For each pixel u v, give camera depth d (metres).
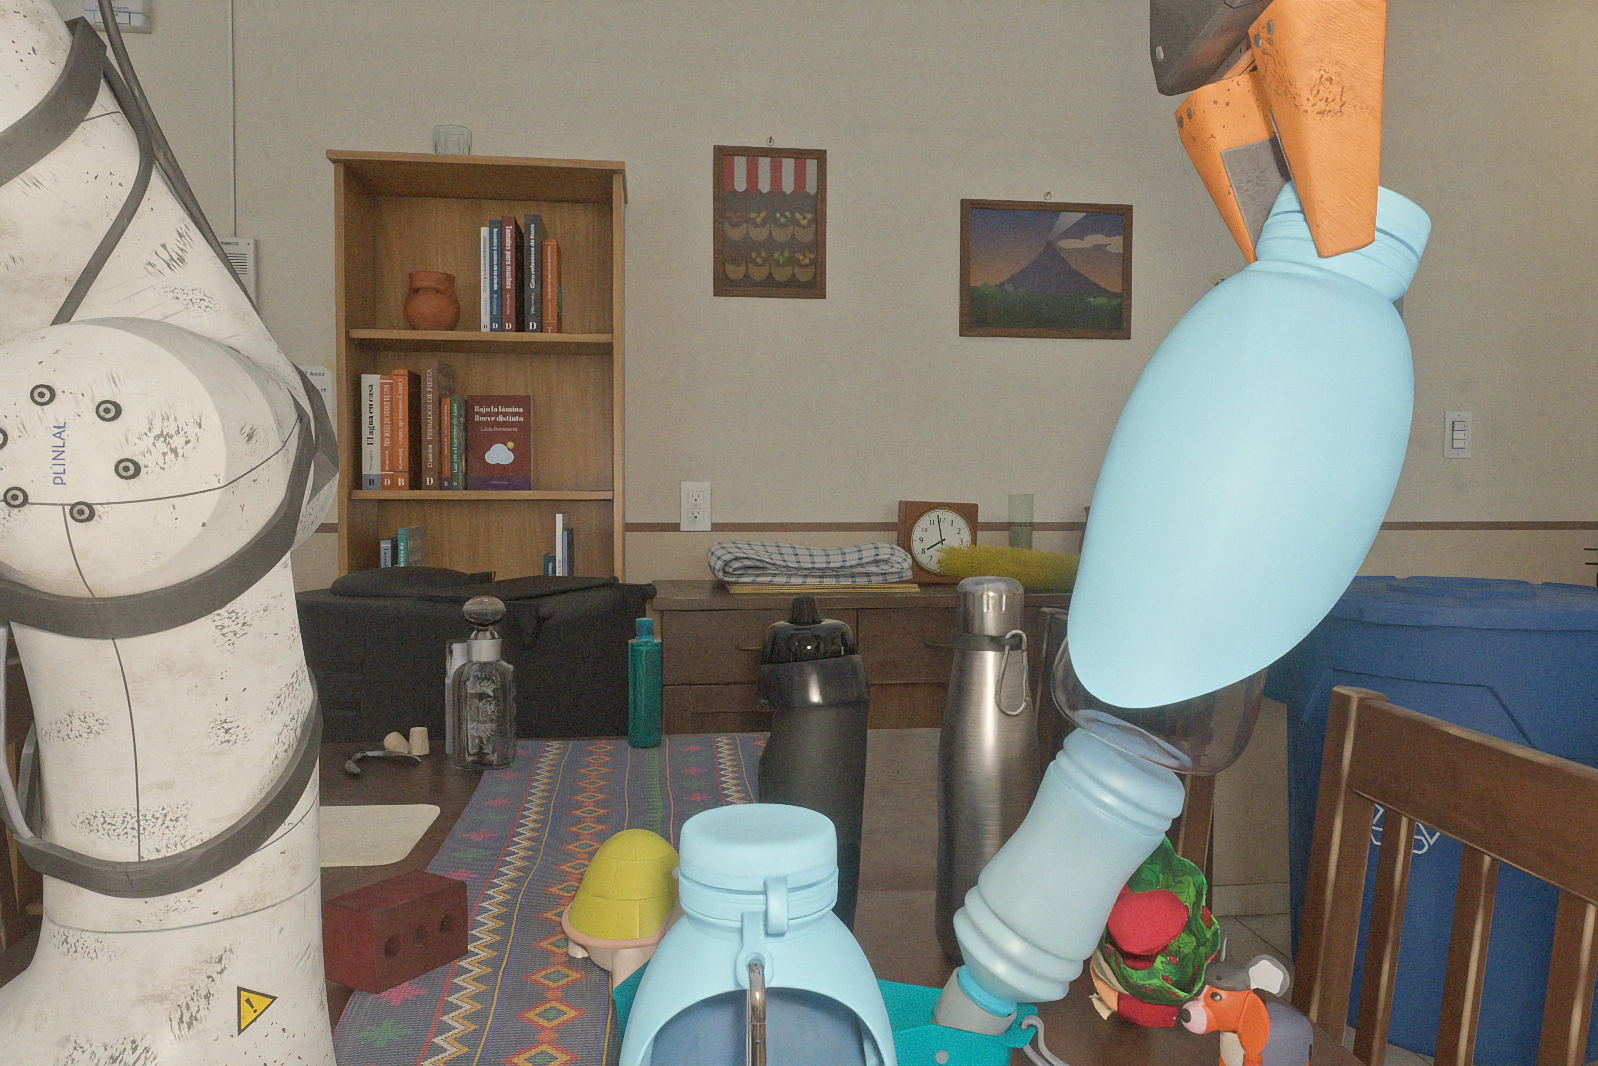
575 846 1.032
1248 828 2.881
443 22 2.561
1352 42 0.349
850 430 2.713
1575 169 2.934
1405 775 0.804
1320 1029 0.695
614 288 2.360
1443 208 2.891
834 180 2.687
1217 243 2.816
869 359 2.713
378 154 2.264
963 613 0.789
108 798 0.466
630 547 2.655
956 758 0.781
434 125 2.566
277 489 0.468
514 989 0.741
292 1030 0.510
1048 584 2.444
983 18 2.720
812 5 2.666
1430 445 2.909
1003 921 0.556
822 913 0.374
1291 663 2.424
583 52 2.602
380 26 2.543
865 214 2.700
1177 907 0.582
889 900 0.906
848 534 2.721
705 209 2.651
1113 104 2.769
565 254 2.602
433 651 1.673
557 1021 0.698
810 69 2.671
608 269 2.616
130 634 0.434
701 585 2.526
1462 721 2.110
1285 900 2.899
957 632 0.799
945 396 2.740
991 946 0.558
